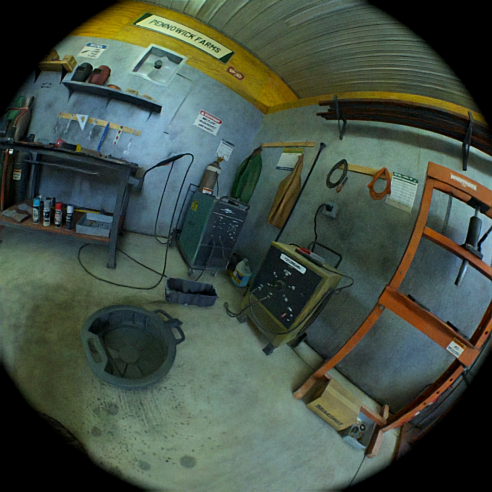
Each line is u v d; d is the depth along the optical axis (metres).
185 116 1.497
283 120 1.709
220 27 0.798
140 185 0.945
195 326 0.922
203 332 0.900
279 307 0.871
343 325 0.917
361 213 0.963
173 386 0.475
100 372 0.275
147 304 0.900
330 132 1.190
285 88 1.929
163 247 1.798
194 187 2.018
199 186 1.939
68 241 0.914
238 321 1.136
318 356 0.961
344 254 1.034
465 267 0.225
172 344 0.579
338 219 1.106
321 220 1.223
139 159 1.456
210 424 0.348
